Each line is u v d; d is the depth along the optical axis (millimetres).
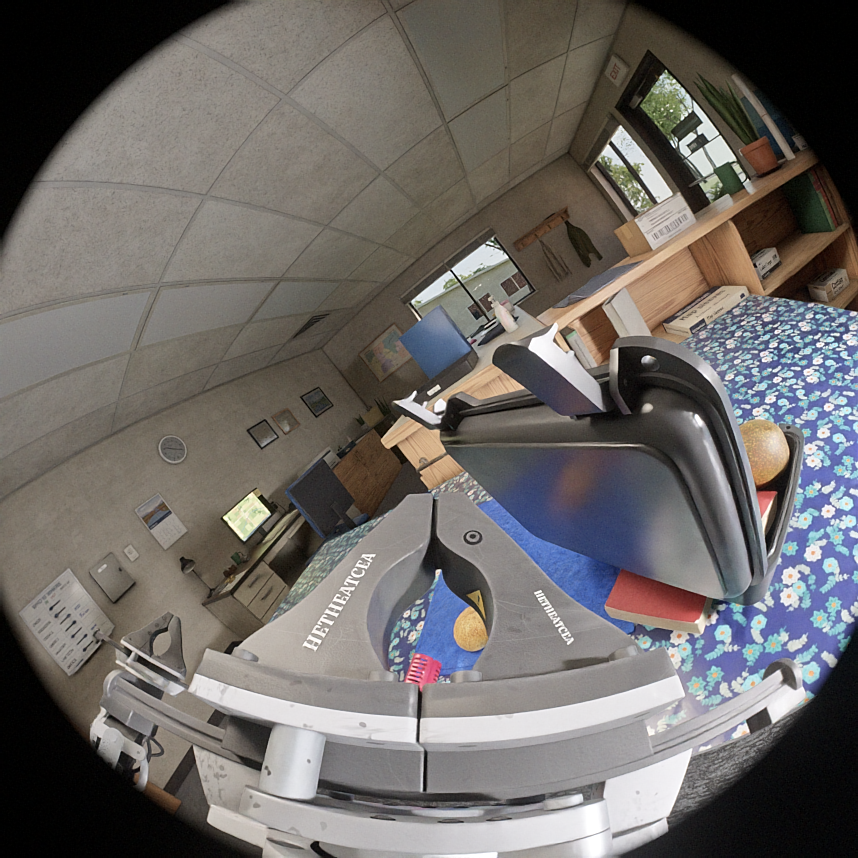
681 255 949
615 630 51
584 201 3806
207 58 439
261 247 1839
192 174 904
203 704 1522
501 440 211
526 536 522
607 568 351
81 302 896
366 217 2471
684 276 977
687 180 1996
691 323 808
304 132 1135
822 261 641
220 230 1387
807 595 133
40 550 1091
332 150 1402
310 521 1956
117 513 1816
